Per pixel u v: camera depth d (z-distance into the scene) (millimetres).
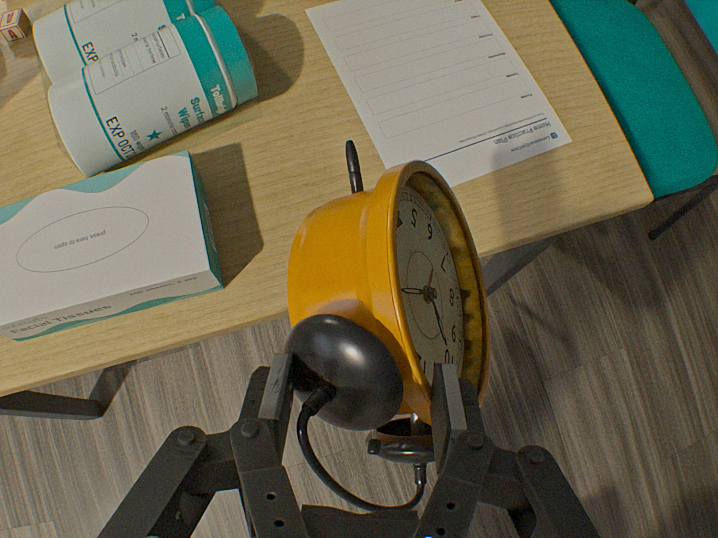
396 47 615
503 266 929
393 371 187
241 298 524
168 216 467
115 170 476
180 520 140
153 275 452
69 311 451
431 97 598
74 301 440
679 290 1326
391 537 129
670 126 931
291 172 563
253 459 149
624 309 1302
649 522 1154
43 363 491
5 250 448
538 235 564
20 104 570
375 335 188
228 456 156
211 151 564
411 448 228
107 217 463
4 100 571
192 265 456
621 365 1261
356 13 626
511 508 158
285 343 204
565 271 1319
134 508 128
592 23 987
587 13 996
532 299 1294
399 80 602
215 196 551
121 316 511
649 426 1222
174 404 1174
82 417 1065
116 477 1117
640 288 1320
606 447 1204
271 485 135
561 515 135
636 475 1187
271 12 621
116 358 500
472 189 571
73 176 548
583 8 1001
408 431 274
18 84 578
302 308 219
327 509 138
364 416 195
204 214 503
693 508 1166
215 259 507
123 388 1175
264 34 611
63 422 1140
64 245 453
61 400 960
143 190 472
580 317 1289
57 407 931
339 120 583
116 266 451
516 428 1207
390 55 611
